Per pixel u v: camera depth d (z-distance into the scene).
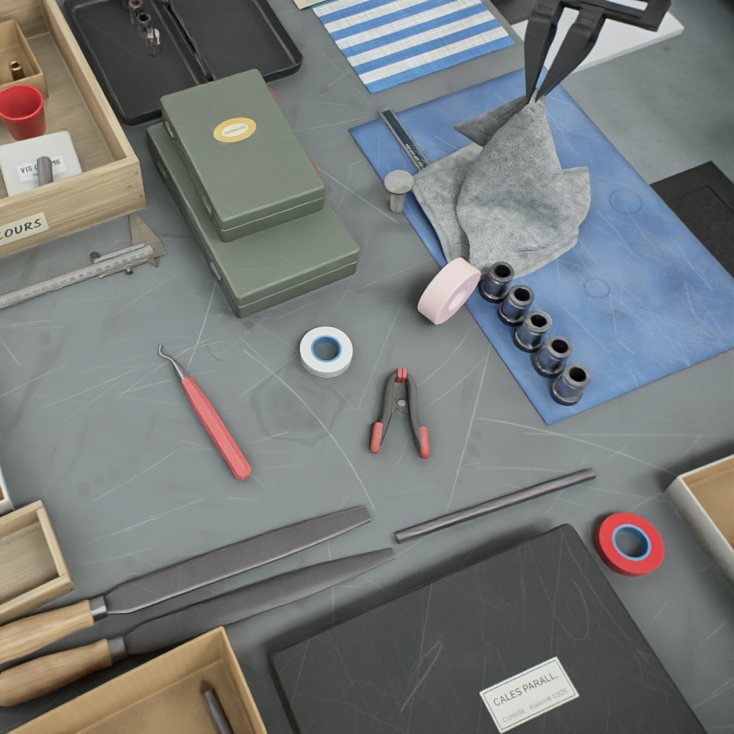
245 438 0.852
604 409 0.869
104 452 0.845
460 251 0.957
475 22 1.152
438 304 0.871
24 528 0.803
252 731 0.717
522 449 0.847
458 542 0.800
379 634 0.721
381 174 1.022
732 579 0.772
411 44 1.133
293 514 0.813
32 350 0.903
